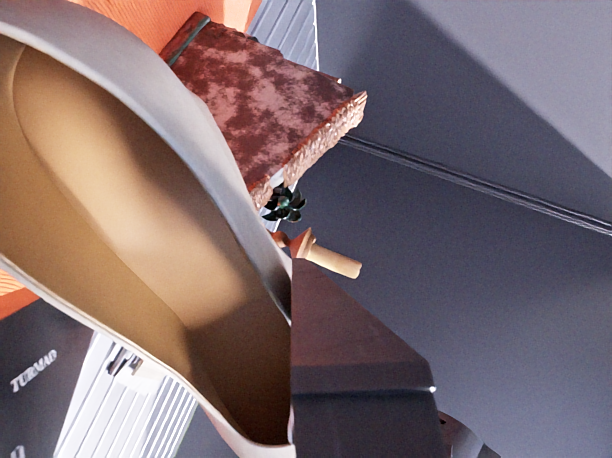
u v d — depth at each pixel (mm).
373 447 74
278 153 291
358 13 612
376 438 74
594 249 861
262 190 279
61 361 136
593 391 792
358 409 78
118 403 491
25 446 117
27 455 118
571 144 691
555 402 789
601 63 534
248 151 291
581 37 512
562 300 837
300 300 118
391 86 732
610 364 803
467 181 890
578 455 765
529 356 813
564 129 666
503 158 798
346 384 78
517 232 877
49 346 130
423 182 915
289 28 572
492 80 630
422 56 640
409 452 73
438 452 73
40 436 124
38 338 125
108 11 266
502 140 750
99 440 482
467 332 829
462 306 842
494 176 867
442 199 903
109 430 490
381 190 914
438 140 827
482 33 561
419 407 78
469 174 894
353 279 866
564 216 863
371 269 870
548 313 832
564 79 578
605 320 824
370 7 594
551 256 861
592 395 790
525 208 890
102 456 497
